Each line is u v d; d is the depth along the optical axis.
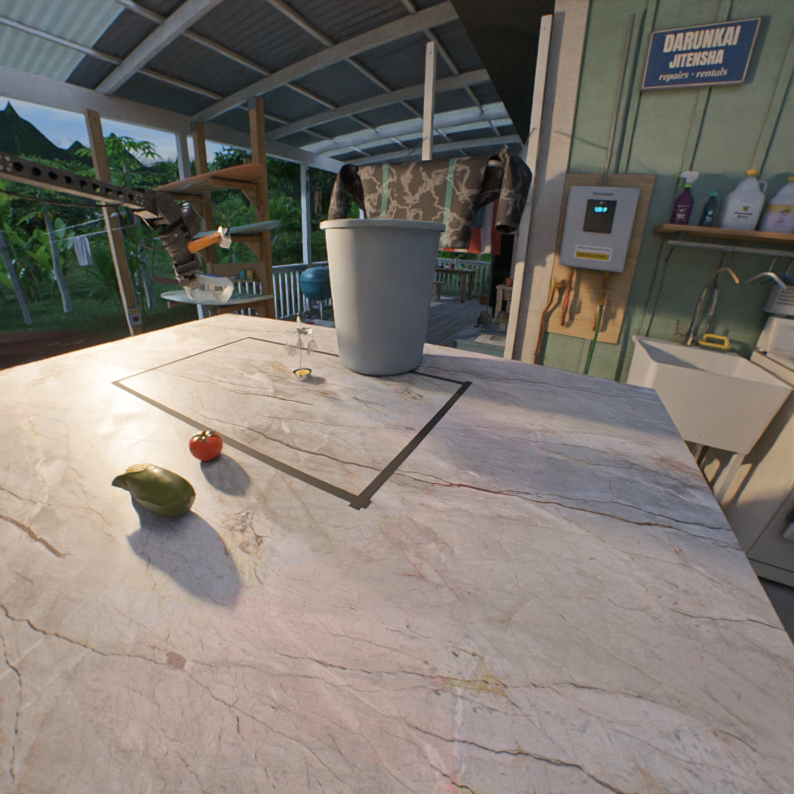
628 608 0.311
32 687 0.225
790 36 1.060
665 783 0.187
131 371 0.919
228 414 0.694
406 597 0.335
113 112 2.483
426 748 0.214
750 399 1.161
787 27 1.055
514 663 0.270
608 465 0.549
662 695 0.237
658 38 1.254
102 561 0.345
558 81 1.520
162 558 0.359
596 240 1.652
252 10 1.852
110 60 2.096
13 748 0.190
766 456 1.225
